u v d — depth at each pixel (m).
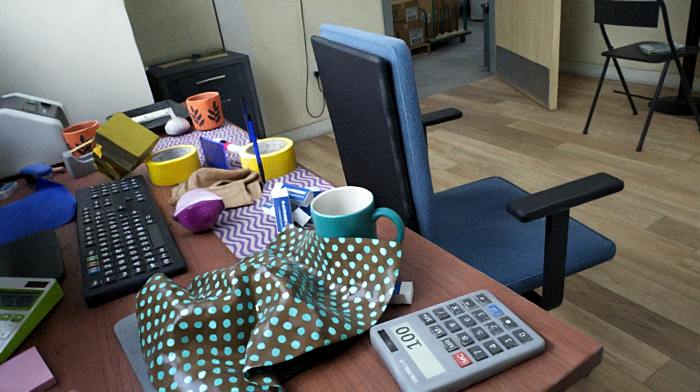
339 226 0.569
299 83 3.227
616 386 1.253
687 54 2.368
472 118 3.288
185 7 2.721
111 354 0.545
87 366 0.532
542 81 3.232
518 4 3.426
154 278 0.560
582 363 0.444
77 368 0.532
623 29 3.439
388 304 0.557
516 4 3.462
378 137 0.876
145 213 0.845
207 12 2.790
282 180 0.920
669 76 3.263
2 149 1.130
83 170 1.106
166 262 0.678
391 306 0.553
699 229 1.806
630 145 2.556
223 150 0.971
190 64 2.520
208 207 0.751
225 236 0.756
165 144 1.239
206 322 0.499
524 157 2.611
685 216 1.897
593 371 1.307
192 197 0.781
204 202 0.748
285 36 3.077
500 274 1.021
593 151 2.555
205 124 1.271
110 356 0.542
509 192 1.320
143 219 0.823
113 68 1.685
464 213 1.254
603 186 0.871
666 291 1.539
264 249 0.699
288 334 0.474
